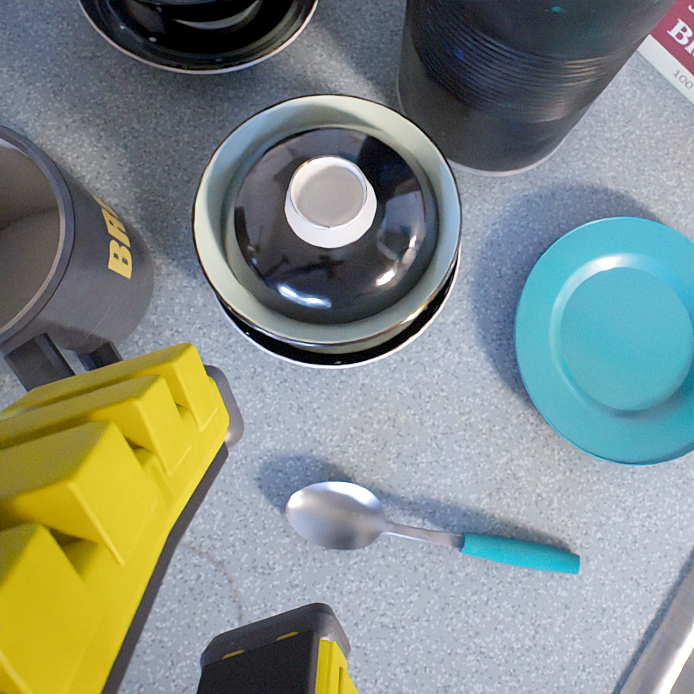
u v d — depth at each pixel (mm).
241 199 231
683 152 363
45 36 307
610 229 329
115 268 236
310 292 227
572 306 321
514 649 281
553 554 287
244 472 277
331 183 227
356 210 223
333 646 105
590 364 316
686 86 365
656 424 310
